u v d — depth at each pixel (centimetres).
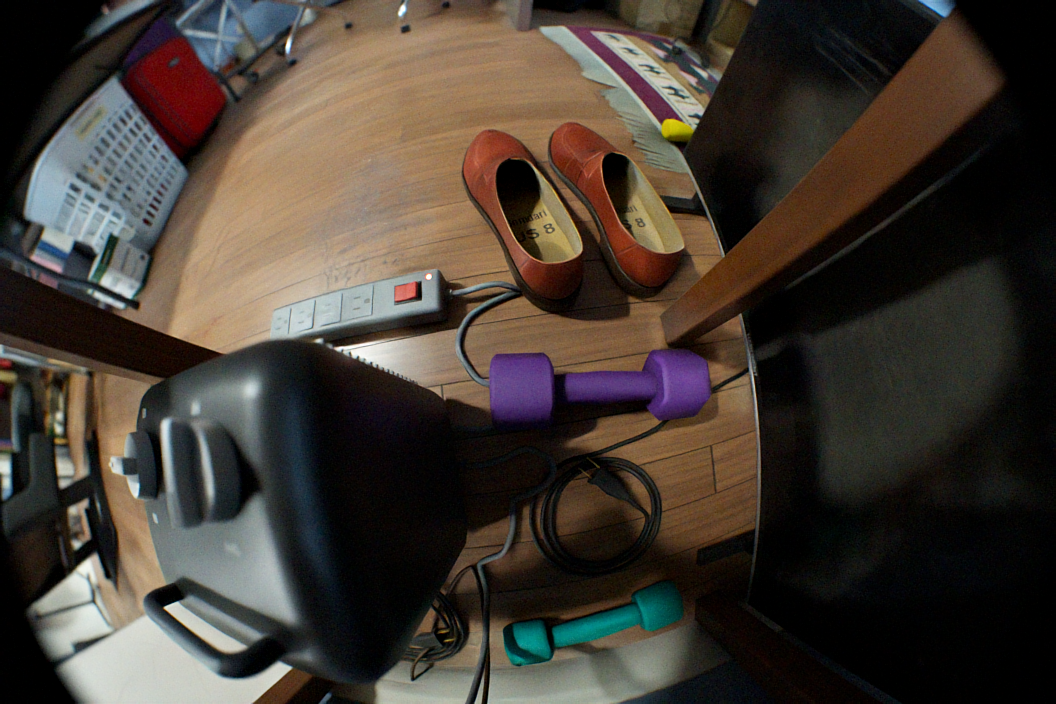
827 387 16.9
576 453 30.1
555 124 38.4
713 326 26.0
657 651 23.0
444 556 17.2
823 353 17.3
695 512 28.9
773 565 20.6
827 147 10.9
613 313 32.7
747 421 30.7
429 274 29.8
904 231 7.0
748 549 25.7
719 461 29.9
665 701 15.4
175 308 33.1
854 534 11.6
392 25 54.3
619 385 26.5
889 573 6.7
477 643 25.9
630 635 26.1
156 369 10.4
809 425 19.0
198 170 42.5
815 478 17.6
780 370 23.0
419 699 18.2
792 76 10.0
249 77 48.8
